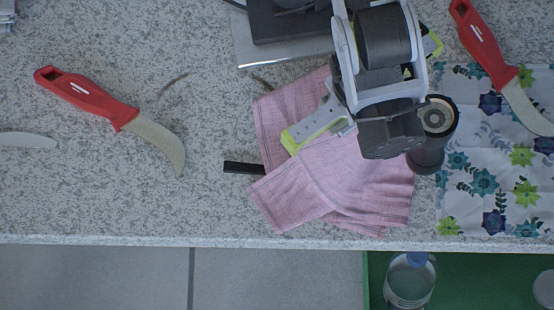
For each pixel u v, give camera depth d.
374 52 1.361
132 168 1.760
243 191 1.750
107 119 1.780
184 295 2.614
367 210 1.738
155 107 1.785
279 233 1.730
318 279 2.623
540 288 2.501
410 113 1.415
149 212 1.741
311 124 1.518
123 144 1.770
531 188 1.748
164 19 1.823
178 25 1.821
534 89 1.791
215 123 1.778
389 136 1.397
